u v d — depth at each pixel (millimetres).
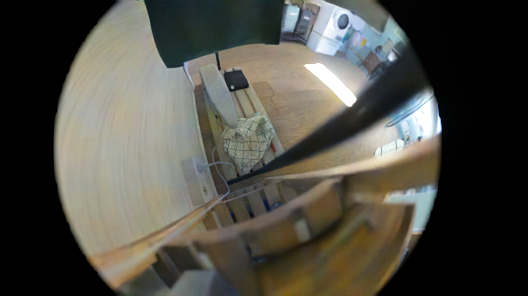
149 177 163
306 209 91
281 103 823
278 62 1000
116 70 70
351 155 729
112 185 68
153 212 134
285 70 959
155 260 57
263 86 868
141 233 82
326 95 900
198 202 305
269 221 92
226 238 82
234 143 513
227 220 299
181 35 176
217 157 690
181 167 325
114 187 70
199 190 316
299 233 145
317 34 912
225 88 482
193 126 609
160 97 273
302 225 149
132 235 63
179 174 297
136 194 112
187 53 248
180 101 469
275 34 268
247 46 1096
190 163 338
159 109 261
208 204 347
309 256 57
